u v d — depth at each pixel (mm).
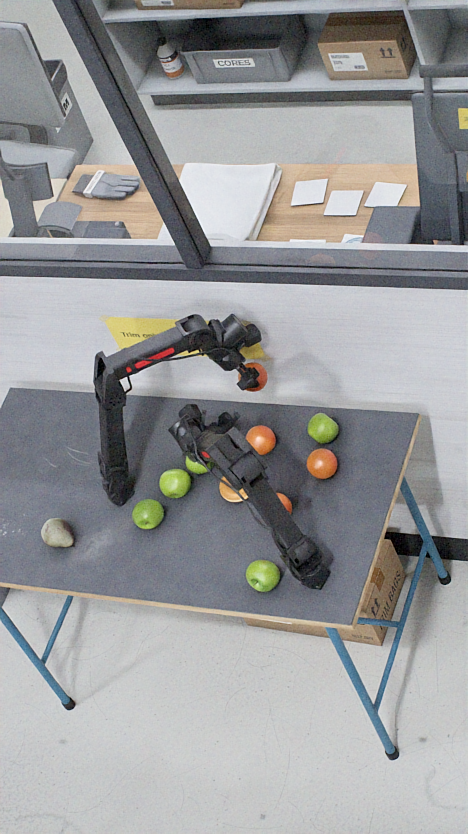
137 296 4332
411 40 6063
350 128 6169
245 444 3845
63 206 4825
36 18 7269
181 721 4836
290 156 6178
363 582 4002
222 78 6354
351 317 4121
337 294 4065
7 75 5716
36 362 4742
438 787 4448
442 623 4760
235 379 4498
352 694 4712
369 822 4449
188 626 5035
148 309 4363
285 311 4186
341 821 4478
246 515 4238
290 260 4112
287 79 6250
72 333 4565
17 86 5731
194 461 4101
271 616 4034
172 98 6556
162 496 4363
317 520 4158
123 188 5075
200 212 4910
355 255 4052
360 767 4561
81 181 5160
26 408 4717
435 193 4183
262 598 4067
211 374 4515
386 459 4206
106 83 3748
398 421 4267
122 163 6460
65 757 4884
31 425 4670
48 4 7307
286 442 4342
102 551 4315
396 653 4748
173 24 6597
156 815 4669
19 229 4680
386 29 5984
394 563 4802
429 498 4673
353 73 6119
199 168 4986
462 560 4866
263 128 6324
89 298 4406
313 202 4790
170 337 4111
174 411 4532
